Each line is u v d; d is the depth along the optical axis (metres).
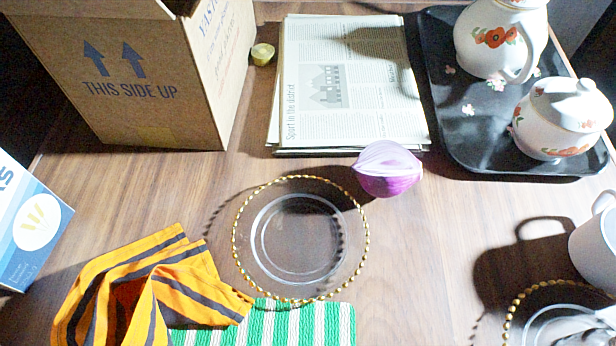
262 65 0.600
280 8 0.691
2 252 0.366
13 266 0.382
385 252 0.420
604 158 0.471
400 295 0.392
